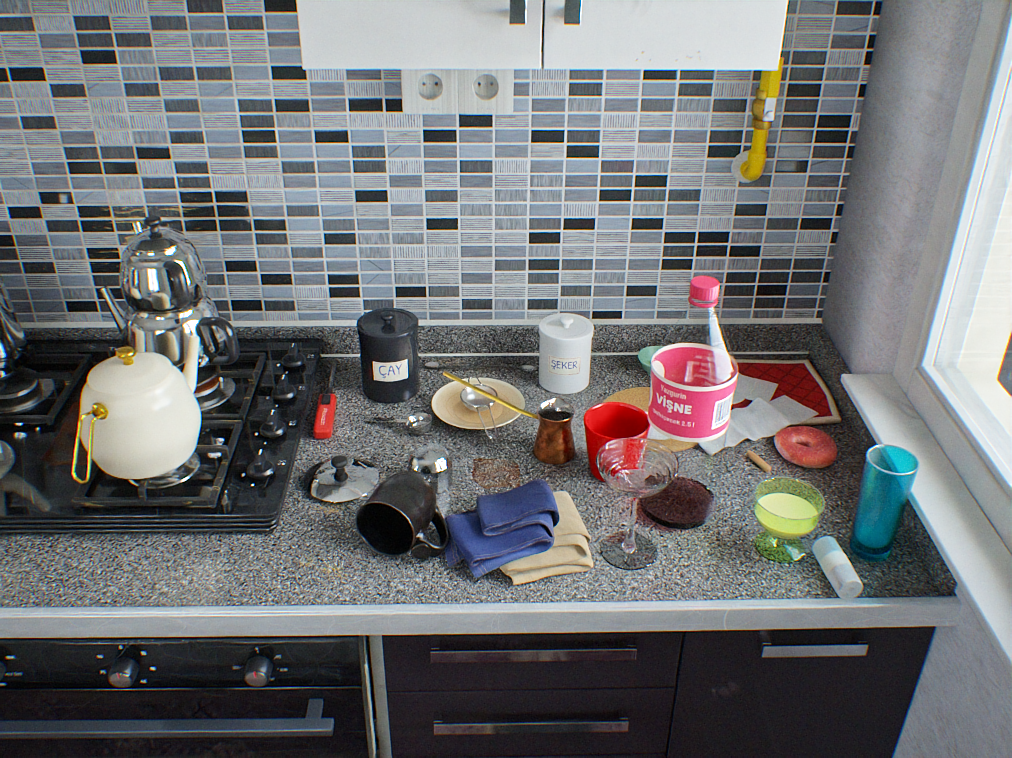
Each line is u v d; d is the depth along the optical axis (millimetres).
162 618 1242
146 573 1304
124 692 1301
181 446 1345
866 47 1537
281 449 1471
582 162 1623
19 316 1743
